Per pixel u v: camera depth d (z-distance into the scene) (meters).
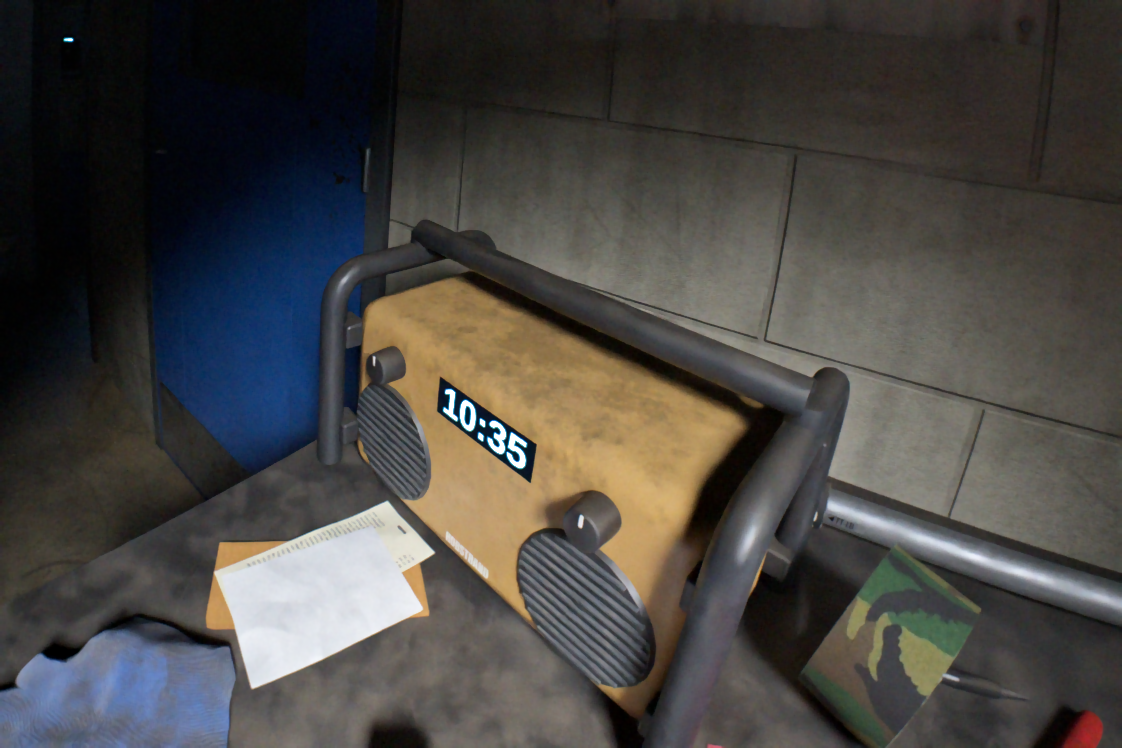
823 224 0.475
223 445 1.237
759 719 0.246
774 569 0.316
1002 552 0.301
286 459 0.473
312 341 0.980
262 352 1.095
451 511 0.362
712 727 0.245
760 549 0.193
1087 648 0.237
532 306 0.458
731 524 0.203
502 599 0.341
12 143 2.321
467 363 0.369
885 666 0.209
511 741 0.245
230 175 1.153
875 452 0.432
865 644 0.221
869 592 0.237
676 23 0.569
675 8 0.566
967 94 0.396
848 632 0.229
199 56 1.275
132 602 0.310
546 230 0.676
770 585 0.326
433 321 0.423
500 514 0.325
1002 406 0.367
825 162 0.475
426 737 0.246
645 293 0.592
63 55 3.943
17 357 1.843
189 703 0.235
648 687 0.236
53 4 2.447
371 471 0.468
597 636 0.258
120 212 1.633
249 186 1.104
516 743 0.243
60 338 2.018
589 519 0.249
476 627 0.318
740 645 0.296
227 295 1.181
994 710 0.219
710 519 0.231
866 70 0.451
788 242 0.495
